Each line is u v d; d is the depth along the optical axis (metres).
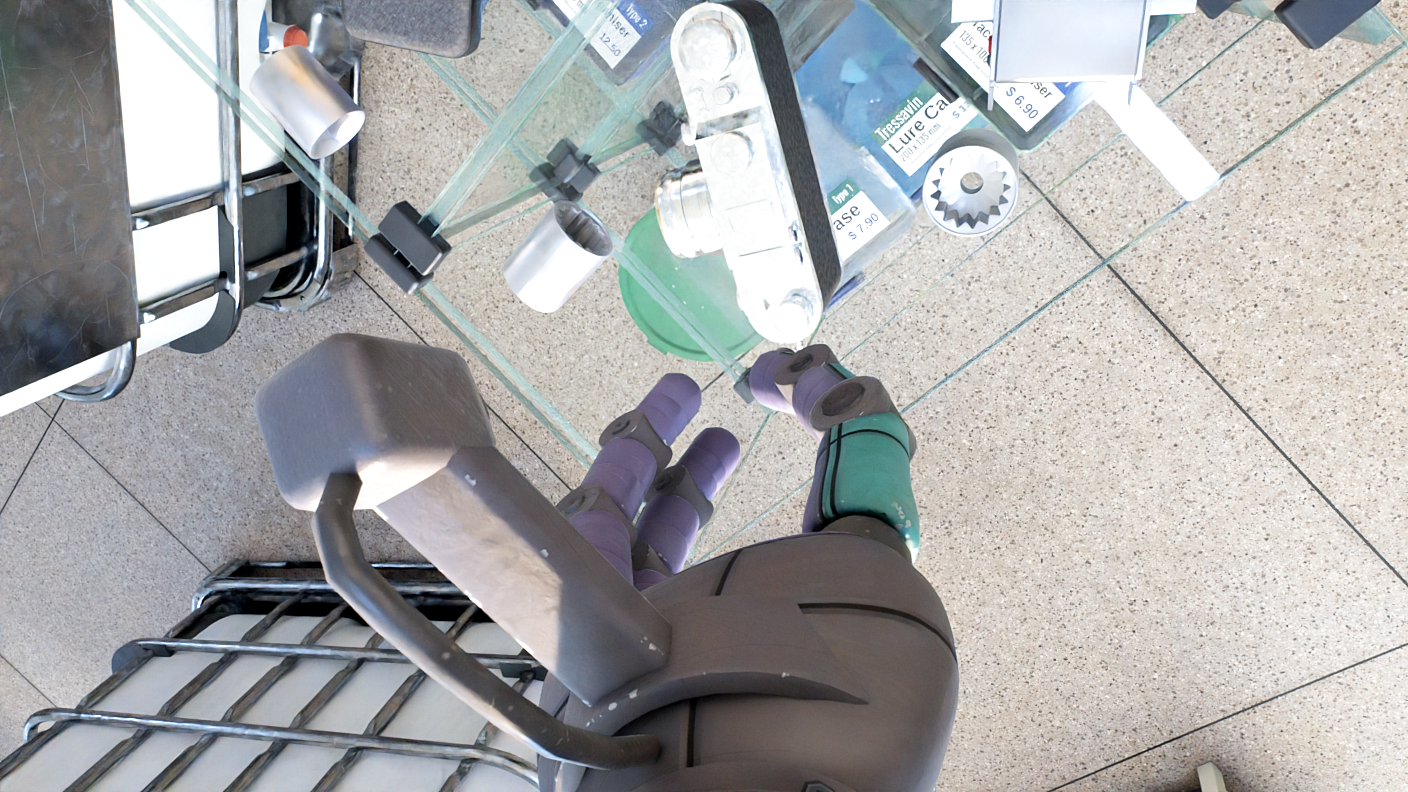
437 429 0.087
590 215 0.443
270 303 1.740
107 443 2.246
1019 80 0.336
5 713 2.917
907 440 0.148
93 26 1.091
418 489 0.090
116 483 2.294
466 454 0.090
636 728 0.101
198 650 1.885
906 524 0.128
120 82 1.190
